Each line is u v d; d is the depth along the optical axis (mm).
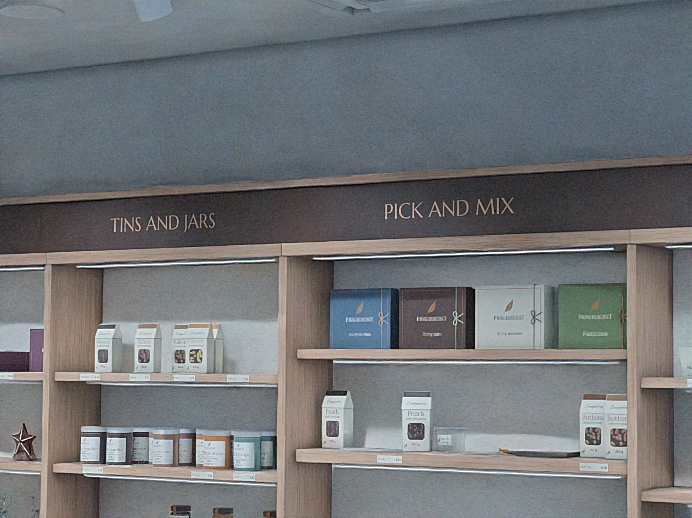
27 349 6460
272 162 5938
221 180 6050
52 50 6093
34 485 6399
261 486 5858
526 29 5450
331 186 5454
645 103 5220
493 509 5387
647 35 5230
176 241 5768
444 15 5444
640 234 4870
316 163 5841
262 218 5587
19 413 6461
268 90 5967
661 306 5034
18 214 6154
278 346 5516
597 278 5250
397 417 5592
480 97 5522
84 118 6404
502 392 5396
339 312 5628
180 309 6089
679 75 5167
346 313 5612
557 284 5319
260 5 5319
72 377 5996
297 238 5510
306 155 5865
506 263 5417
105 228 5935
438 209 5242
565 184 5022
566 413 5276
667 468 5036
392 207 5329
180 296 6093
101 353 5993
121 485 6180
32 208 6120
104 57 6221
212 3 5296
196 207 5732
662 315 5038
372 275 5677
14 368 6359
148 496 6112
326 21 5552
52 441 6025
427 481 5518
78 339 6157
